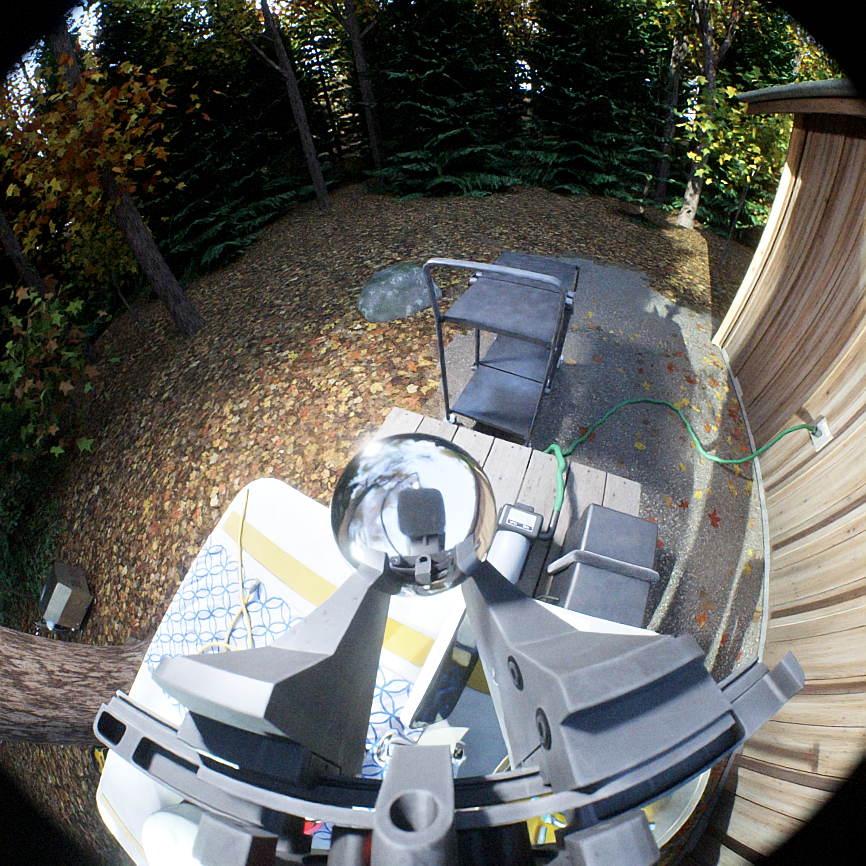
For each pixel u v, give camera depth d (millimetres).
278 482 438
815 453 658
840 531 379
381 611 81
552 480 931
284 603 319
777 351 1057
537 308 1056
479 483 71
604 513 615
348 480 71
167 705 202
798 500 726
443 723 219
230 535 383
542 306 1063
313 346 2438
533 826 72
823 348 612
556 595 620
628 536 569
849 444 417
